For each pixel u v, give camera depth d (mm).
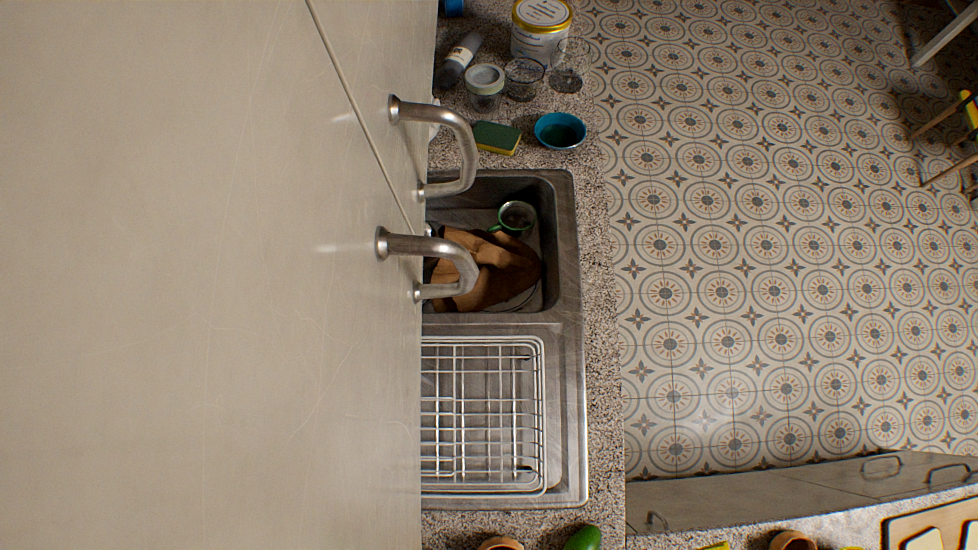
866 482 1166
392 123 277
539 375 869
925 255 1957
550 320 966
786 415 1749
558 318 967
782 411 1754
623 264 1941
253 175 112
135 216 70
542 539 837
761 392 1779
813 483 1257
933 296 1895
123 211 67
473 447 896
